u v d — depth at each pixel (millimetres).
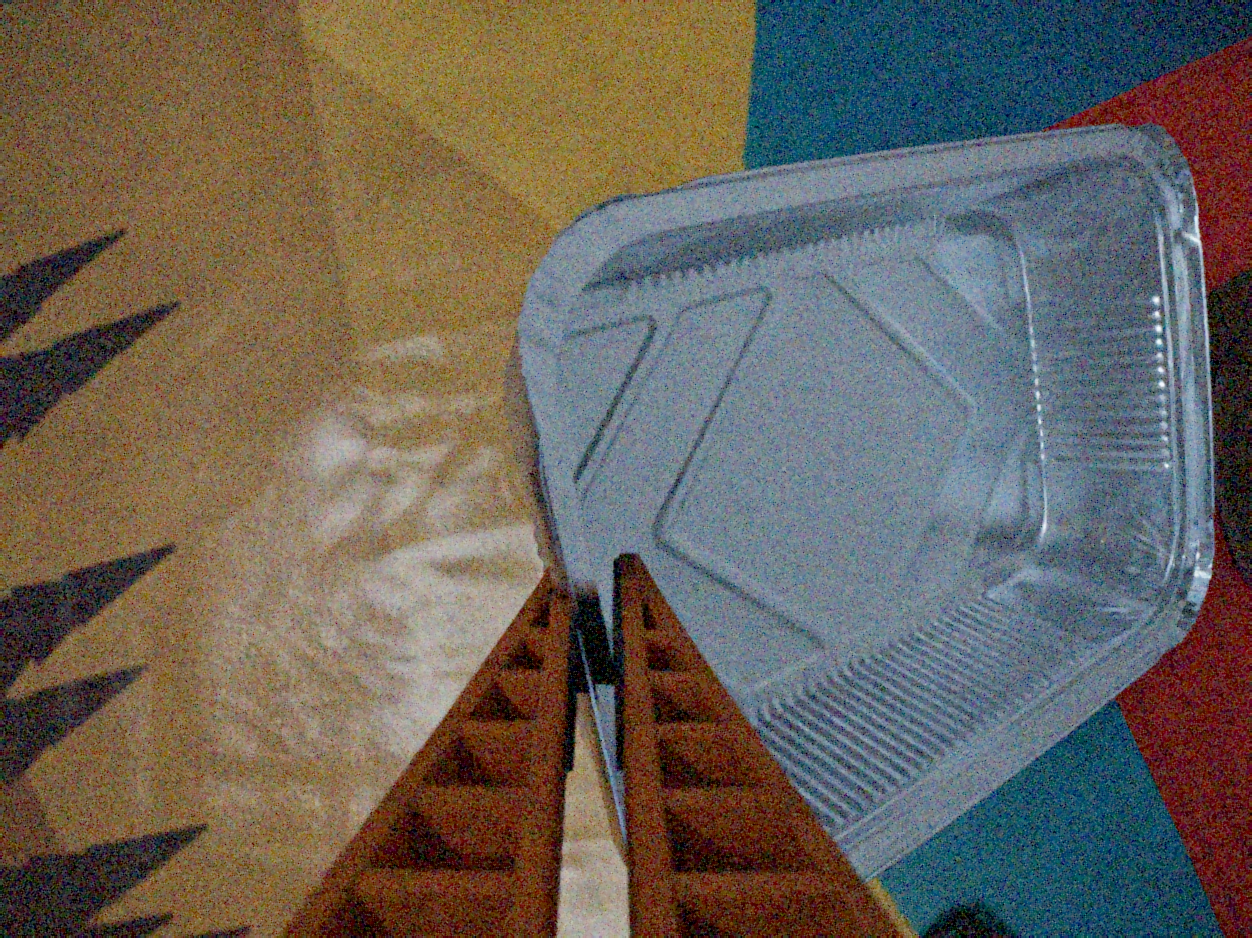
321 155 413
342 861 87
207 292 404
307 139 415
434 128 413
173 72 426
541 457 147
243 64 424
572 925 353
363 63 421
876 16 414
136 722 373
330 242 405
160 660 377
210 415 394
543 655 144
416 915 84
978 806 354
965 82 407
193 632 378
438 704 370
